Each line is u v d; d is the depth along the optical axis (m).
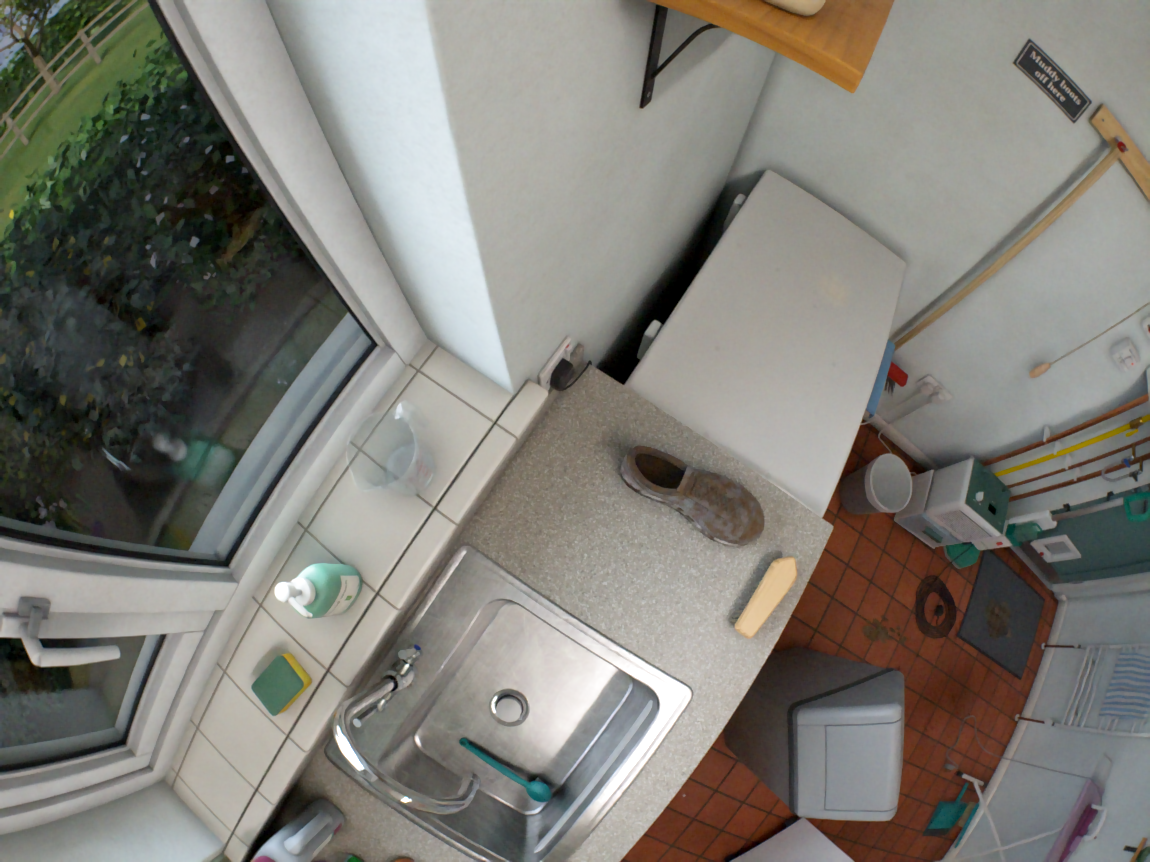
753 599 0.763
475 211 0.323
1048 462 1.188
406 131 0.263
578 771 0.858
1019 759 1.267
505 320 0.501
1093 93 0.293
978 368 1.203
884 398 1.693
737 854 1.367
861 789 0.785
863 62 0.216
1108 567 1.186
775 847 1.258
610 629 0.786
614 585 0.807
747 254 1.072
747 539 0.775
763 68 0.824
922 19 0.510
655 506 0.845
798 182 1.169
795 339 1.012
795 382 0.983
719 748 1.510
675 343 0.998
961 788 1.372
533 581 0.805
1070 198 0.518
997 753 1.407
